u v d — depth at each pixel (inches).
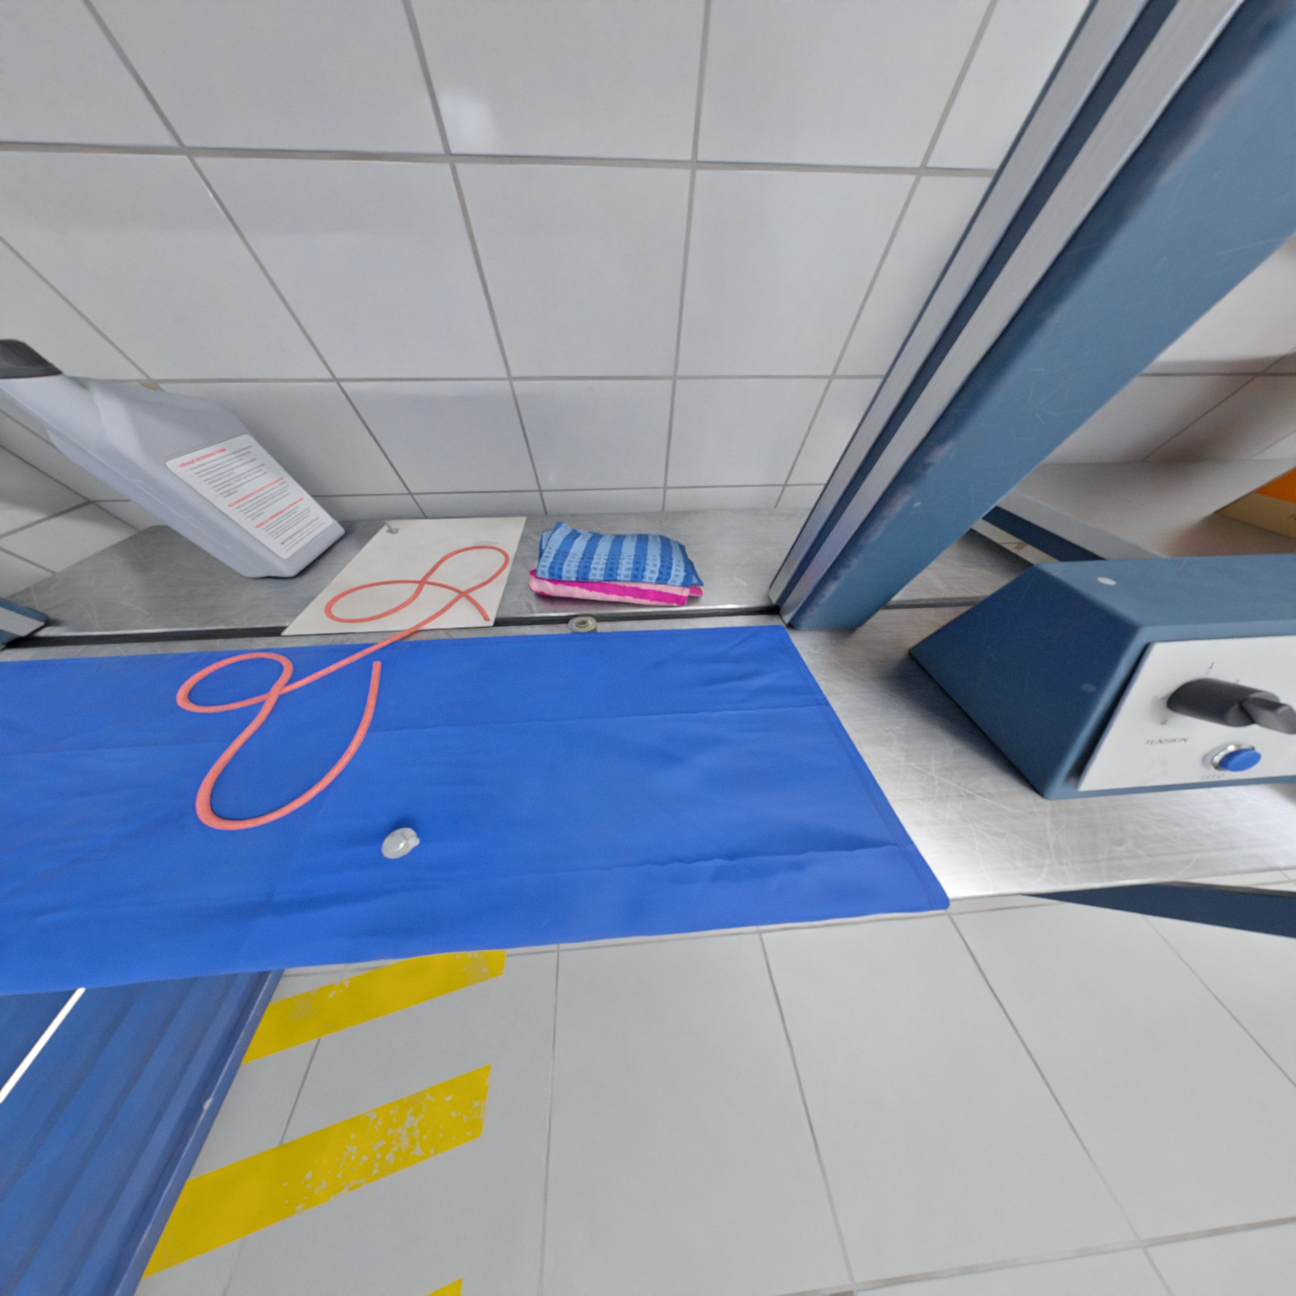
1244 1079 22.17
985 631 10.38
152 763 9.89
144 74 9.50
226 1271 17.65
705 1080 22.07
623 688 11.90
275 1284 17.42
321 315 13.96
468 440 18.65
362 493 20.96
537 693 11.72
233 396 16.17
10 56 9.17
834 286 14.24
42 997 15.81
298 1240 18.24
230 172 10.93
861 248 13.34
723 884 7.80
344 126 10.38
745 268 13.60
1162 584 8.39
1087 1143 20.45
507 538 19.58
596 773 9.72
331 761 9.94
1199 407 19.80
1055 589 8.65
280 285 13.15
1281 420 20.86
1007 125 11.15
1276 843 8.53
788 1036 23.43
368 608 15.01
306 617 14.56
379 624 14.25
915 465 7.89
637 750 10.23
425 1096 21.57
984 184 12.17
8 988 6.64
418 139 10.65
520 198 11.75
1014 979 25.45
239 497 14.37
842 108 10.68
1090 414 6.87
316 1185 19.37
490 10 9.07
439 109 10.25
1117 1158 20.09
